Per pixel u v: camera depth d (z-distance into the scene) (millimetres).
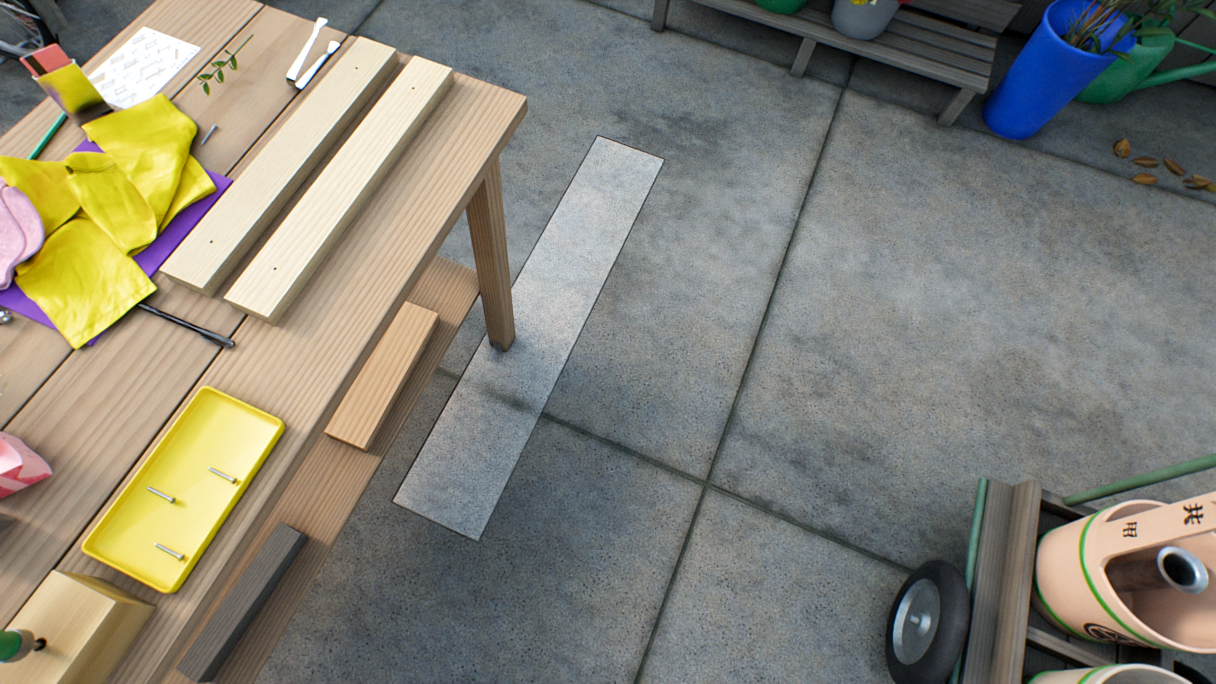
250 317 802
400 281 831
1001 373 1659
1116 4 1581
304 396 760
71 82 875
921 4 1981
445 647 1338
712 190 1878
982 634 1201
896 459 1549
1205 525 874
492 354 1625
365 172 875
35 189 831
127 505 695
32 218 811
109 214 832
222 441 729
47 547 678
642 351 1647
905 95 2076
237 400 738
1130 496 1532
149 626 650
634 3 2216
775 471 1526
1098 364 1681
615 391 1597
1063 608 1150
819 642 1369
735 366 1639
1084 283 1788
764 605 1397
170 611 656
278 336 792
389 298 820
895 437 1573
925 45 1946
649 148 1937
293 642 1332
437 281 1412
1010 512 1297
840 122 2014
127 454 723
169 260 805
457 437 1532
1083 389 1648
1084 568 1080
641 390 1601
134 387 757
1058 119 2055
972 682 1165
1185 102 2104
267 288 793
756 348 1667
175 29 1012
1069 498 1254
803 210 1865
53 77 857
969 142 1999
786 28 1966
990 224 1865
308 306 811
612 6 2205
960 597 1177
